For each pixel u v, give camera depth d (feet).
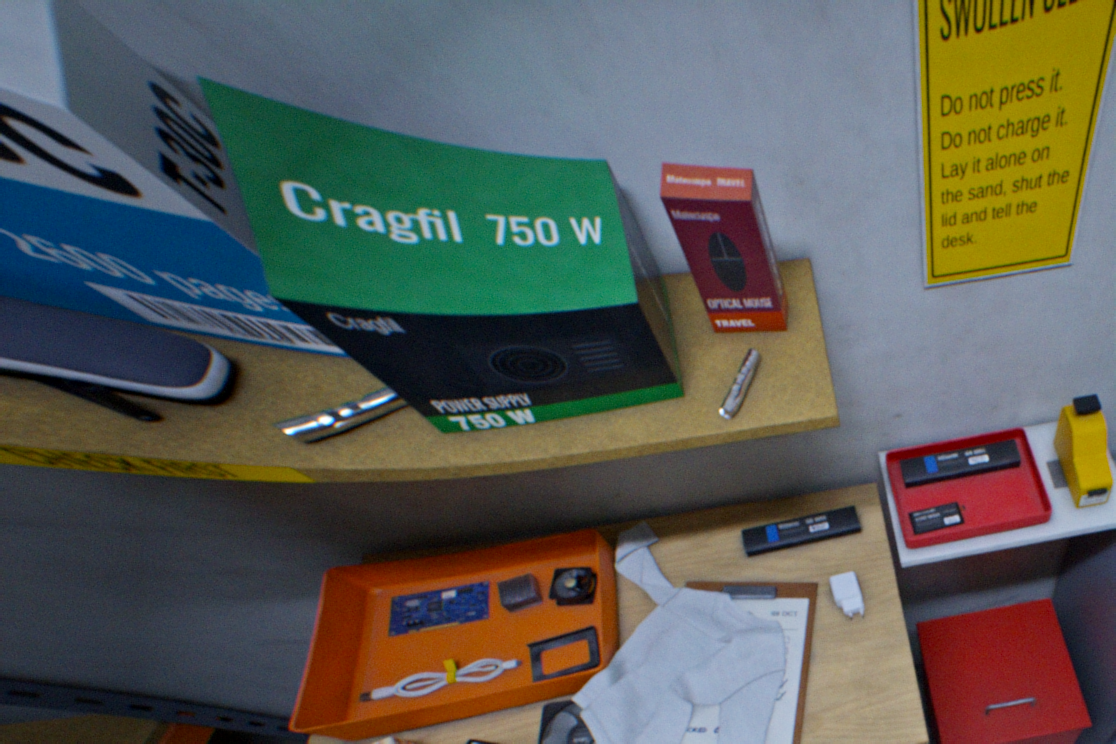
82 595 3.912
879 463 3.794
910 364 3.221
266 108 2.178
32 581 3.823
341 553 3.726
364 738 3.207
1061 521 3.459
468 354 2.053
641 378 2.228
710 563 3.637
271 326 2.311
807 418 2.287
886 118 2.335
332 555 3.735
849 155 2.396
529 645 3.393
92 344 2.196
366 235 2.050
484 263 2.049
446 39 2.169
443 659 3.393
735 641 3.271
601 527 3.753
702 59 2.177
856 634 3.429
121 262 2.230
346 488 3.354
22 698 4.360
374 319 1.965
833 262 2.701
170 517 3.490
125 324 2.251
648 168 2.347
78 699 4.545
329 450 2.213
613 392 2.248
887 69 2.247
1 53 2.038
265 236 2.009
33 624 4.079
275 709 5.032
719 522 3.758
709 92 2.225
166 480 3.319
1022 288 2.978
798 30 2.159
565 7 2.115
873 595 3.532
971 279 2.874
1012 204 2.633
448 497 3.450
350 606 3.431
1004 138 2.442
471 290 2.002
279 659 4.511
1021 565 5.158
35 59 2.046
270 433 2.228
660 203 2.427
